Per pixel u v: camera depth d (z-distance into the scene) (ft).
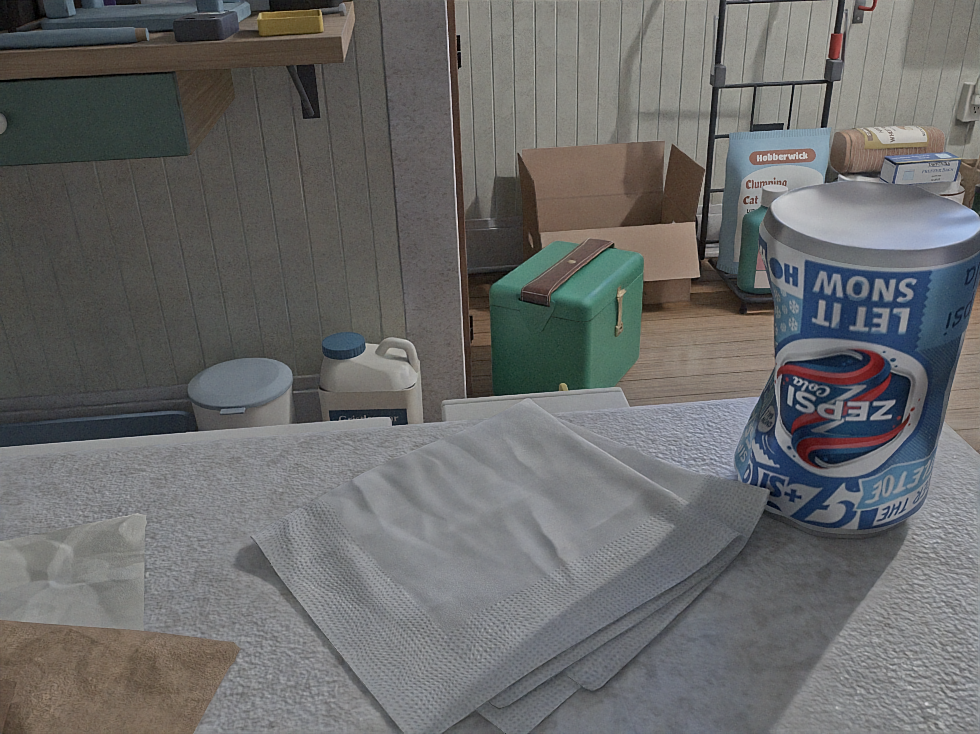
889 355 0.934
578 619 0.948
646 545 1.050
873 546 1.058
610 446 1.242
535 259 6.972
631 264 6.856
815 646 0.922
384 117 5.538
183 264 5.842
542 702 0.865
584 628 0.936
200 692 0.886
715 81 8.206
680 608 0.967
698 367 7.389
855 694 0.866
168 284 5.889
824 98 8.480
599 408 1.414
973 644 0.918
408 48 5.360
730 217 8.510
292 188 5.682
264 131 5.505
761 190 8.322
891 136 8.693
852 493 1.026
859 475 1.013
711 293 8.731
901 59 8.892
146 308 5.947
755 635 0.939
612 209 9.128
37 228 5.636
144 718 0.858
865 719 0.840
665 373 7.316
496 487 1.164
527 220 8.725
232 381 5.600
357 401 5.677
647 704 0.864
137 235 5.719
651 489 1.120
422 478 1.164
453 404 1.445
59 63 3.808
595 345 6.471
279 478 1.224
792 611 0.968
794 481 1.047
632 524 1.084
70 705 0.875
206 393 5.492
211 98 4.642
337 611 0.982
